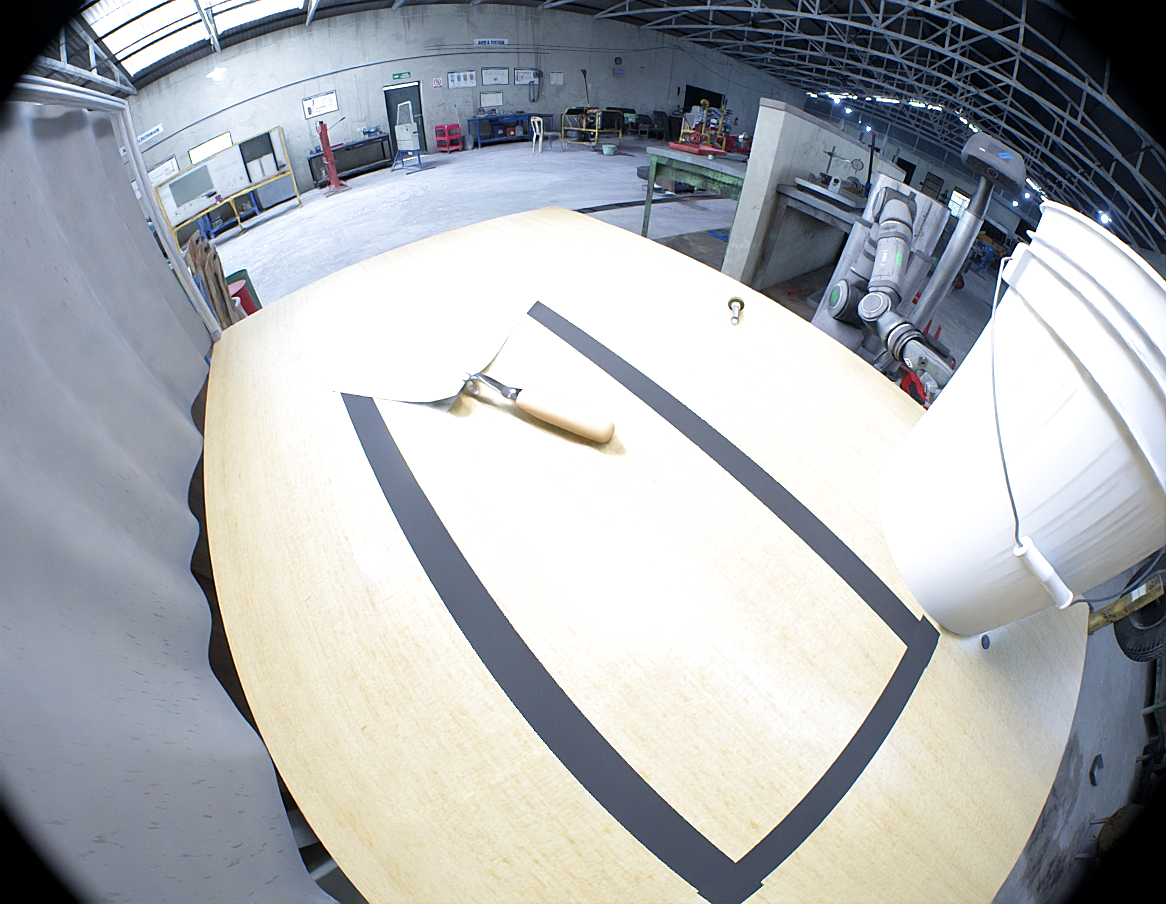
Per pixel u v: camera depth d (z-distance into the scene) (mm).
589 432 355
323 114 4481
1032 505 135
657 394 413
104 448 164
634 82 7643
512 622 264
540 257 632
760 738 205
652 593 280
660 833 165
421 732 208
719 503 330
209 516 298
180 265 376
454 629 258
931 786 141
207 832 67
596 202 3314
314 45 3015
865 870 106
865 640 243
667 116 9245
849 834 136
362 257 2529
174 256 358
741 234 1473
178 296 394
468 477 342
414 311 517
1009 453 155
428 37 4209
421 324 493
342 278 616
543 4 4365
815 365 466
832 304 708
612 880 141
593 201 3337
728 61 7983
